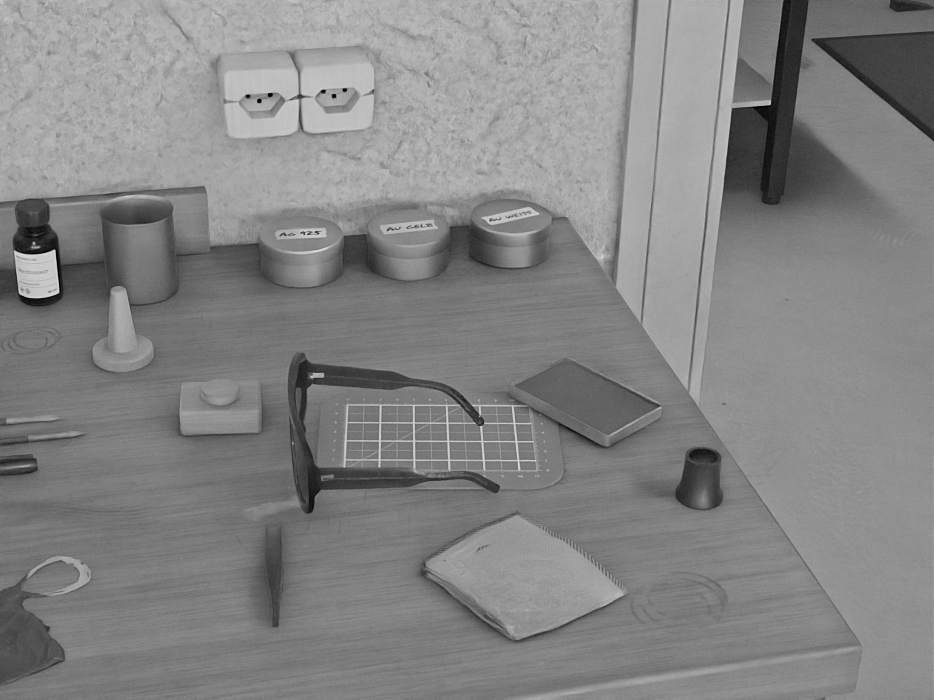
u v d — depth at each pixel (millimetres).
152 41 1460
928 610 2581
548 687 1055
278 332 1428
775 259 3582
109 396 1334
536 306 1480
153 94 1483
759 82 3817
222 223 1559
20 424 1296
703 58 1582
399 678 1059
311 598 1125
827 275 3525
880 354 3248
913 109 4315
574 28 1549
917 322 3361
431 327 1443
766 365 3201
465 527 1197
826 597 1140
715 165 1641
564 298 1493
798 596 1140
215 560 1157
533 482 1242
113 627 1094
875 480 2879
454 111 1560
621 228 1651
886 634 2529
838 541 2726
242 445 1280
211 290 1489
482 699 1044
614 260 1677
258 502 1217
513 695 1049
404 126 1556
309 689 1048
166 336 1418
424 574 1148
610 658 1081
